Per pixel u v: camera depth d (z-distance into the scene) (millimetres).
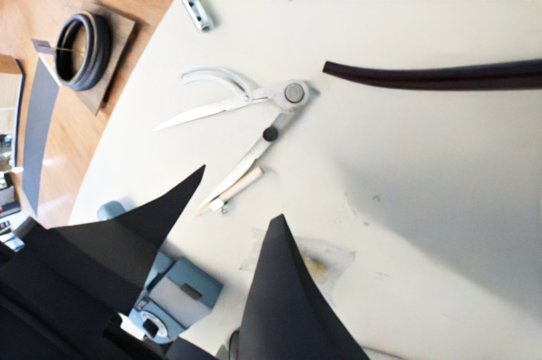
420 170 99
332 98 116
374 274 118
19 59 2671
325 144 124
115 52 1273
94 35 1168
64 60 1554
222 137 169
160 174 213
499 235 95
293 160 140
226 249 184
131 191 244
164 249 232
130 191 245
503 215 93
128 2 1262
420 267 108
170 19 174
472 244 99
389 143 102
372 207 111
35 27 2189
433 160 96
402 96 97
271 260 81
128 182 244
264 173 147
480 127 90
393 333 121
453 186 96
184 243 213
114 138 244
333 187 124
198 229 199
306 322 54
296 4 116
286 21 122
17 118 2893
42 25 2061
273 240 88
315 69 119
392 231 109
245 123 156
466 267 101
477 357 109
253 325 68
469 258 100
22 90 2636
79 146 1870
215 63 161
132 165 234
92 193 296
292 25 121
